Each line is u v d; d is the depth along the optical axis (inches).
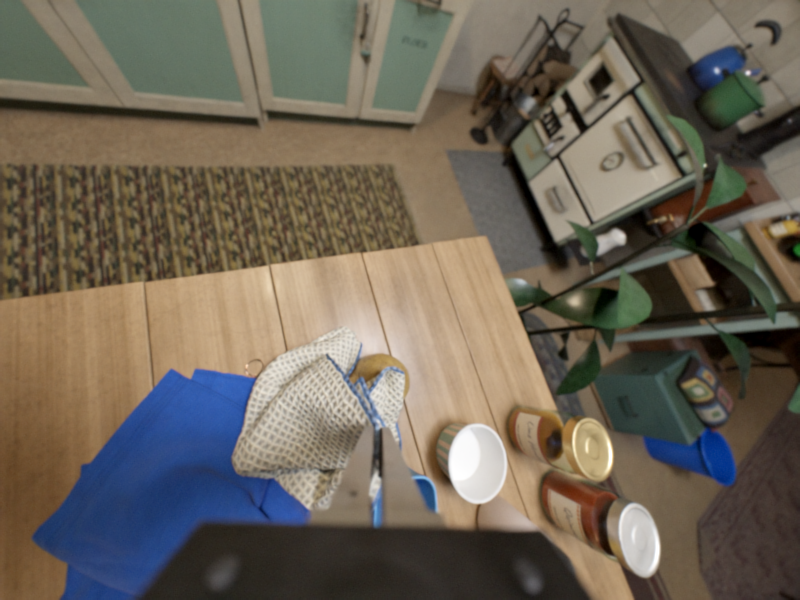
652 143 41.61
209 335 11.57
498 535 3.20
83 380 9.76
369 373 11.40
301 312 13.25
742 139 43.25
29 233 32.63
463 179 64.30
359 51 41.91
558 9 61.84
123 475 9.04
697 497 58.91
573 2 61.31
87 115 39.26
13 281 30.79
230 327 11.95
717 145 38.58
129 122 41.05
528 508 14.23
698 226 18.96
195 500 9.26
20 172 34.19
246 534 2.91
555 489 14.04
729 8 47.24
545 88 68.45
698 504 58.35
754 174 40.53
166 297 11.45
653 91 38.75
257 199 44.29
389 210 53.31
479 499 11.60
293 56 40.14
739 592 54.41
